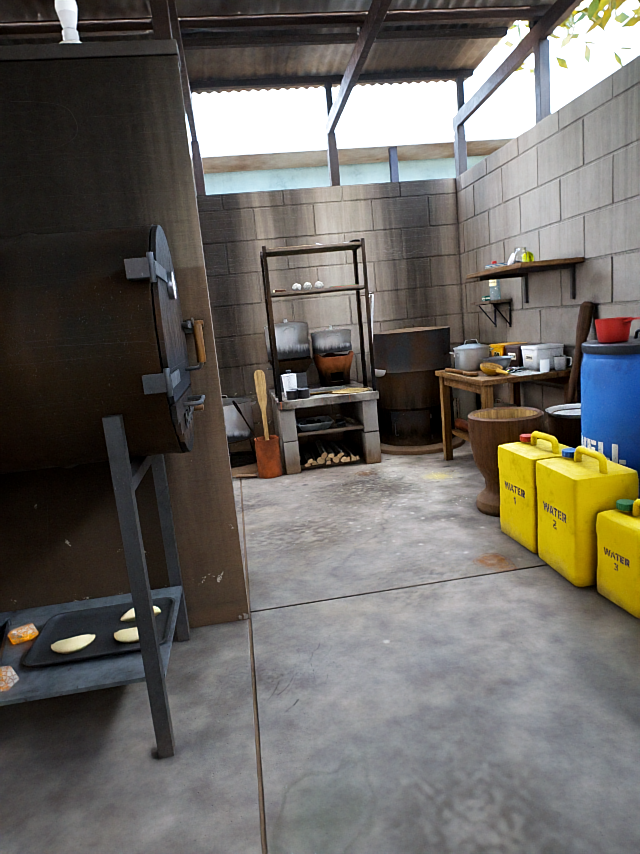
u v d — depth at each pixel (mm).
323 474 3851
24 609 1836
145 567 1343
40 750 1477
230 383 4615
